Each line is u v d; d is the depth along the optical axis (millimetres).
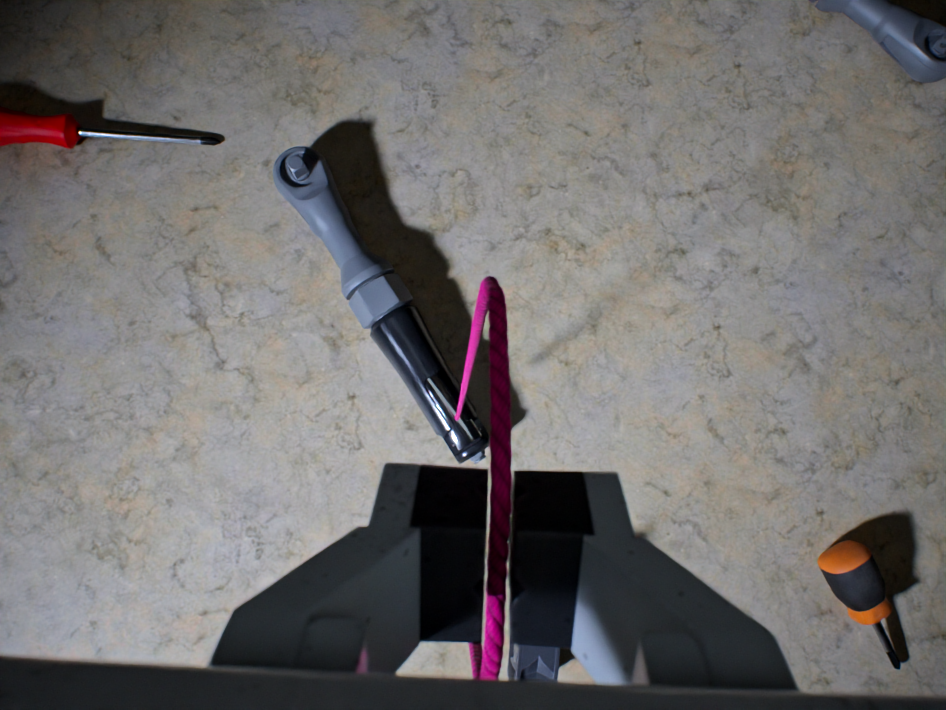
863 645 535
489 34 604
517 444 548
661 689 62
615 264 575
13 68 581
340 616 82
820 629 535
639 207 584
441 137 587
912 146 603
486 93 595
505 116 592
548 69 601
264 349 552
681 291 574
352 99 589
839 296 579
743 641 76
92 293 554
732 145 596
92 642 512
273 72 590
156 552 524
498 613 108
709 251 580
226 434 540
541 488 103
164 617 517
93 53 586
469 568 96
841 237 587
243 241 565
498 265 571
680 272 576
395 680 61
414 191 578
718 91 604
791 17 619
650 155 592
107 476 532
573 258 575
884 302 579
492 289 123
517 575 96
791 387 565
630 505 544
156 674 61
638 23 611
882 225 590
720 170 592
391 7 604
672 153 593
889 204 594
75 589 518
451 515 96
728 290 576
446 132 588
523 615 99
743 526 545
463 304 565
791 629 534
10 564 519
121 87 582
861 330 575
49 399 539
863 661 533
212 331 553
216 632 517
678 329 569
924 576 545
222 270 561
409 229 573
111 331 549
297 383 549
